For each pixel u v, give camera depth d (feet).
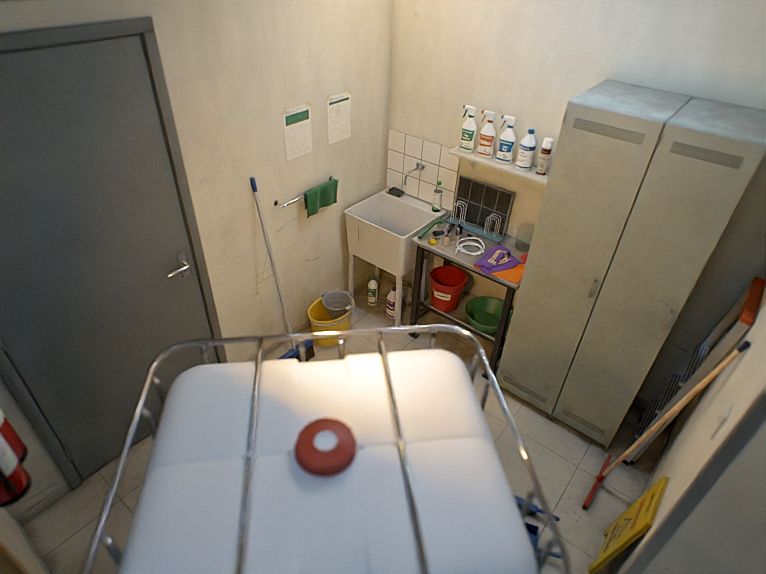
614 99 7.104
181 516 4.482
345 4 8.952
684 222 6.737
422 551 4.257
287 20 8.126
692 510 5.469
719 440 5.180
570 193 7.595
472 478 4.877
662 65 7.460
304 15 8.349
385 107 11.080
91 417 8.307
